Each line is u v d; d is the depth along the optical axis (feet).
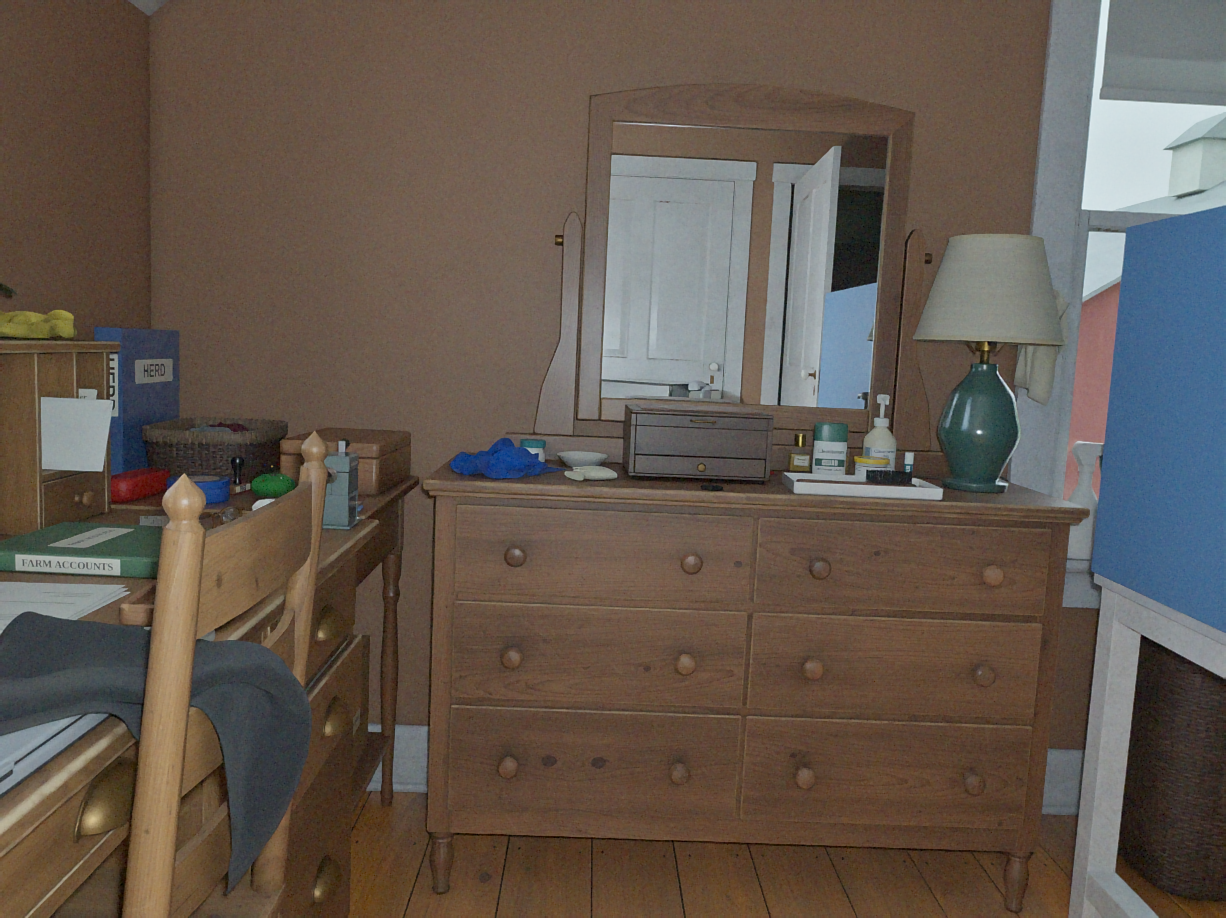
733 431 6.068
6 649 2.729
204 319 7.138
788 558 5.849
